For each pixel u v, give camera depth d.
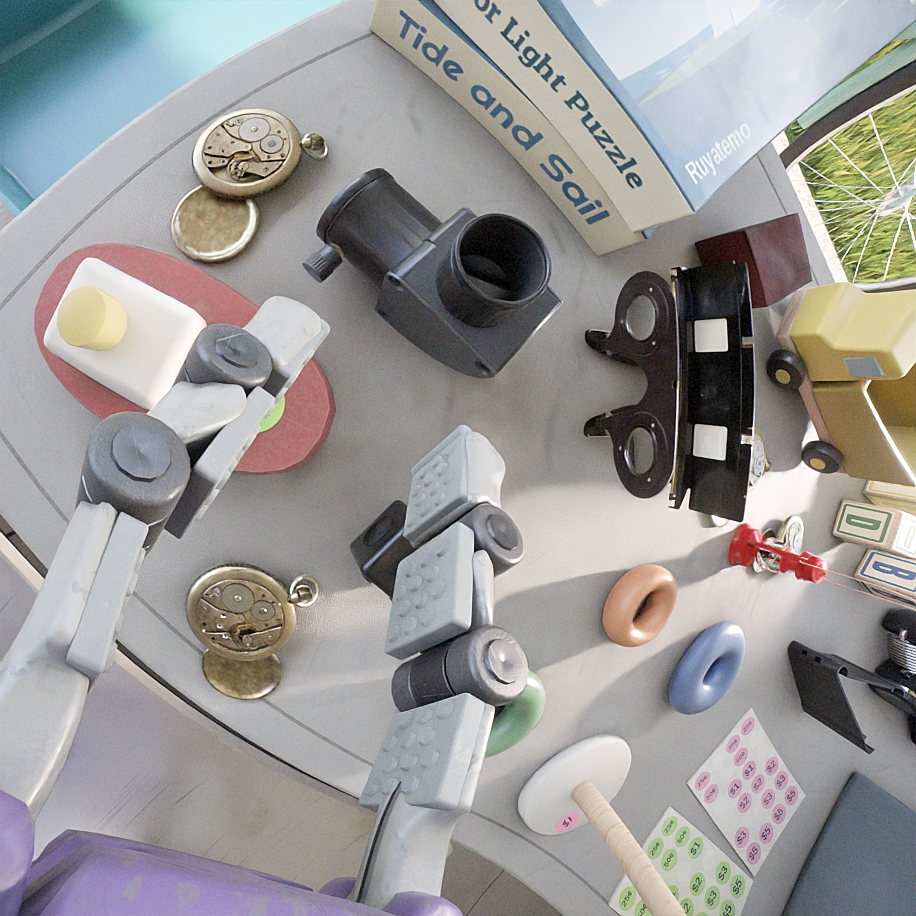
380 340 0.215
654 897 0.195
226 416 0.061
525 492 0.239
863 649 0.375
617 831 0.220
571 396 0.242
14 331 0.170
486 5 0.146
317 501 0.213
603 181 0.184
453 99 0.215
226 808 0.243
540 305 0.168
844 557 0.355
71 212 0.173
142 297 0.135
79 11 0.545
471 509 0.087
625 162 0.164
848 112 0.923
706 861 0.327
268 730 0.214
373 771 0.055
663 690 0.289
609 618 0.246
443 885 1.140
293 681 0.216
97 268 0.130
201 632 0.192
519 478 0.237
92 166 0.173
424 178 0.215
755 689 0.331
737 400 0.202
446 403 0.225
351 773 0.228
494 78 0.181
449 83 0.205
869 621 0.375
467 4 0.152
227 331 0.070
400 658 0.072
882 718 0.388
